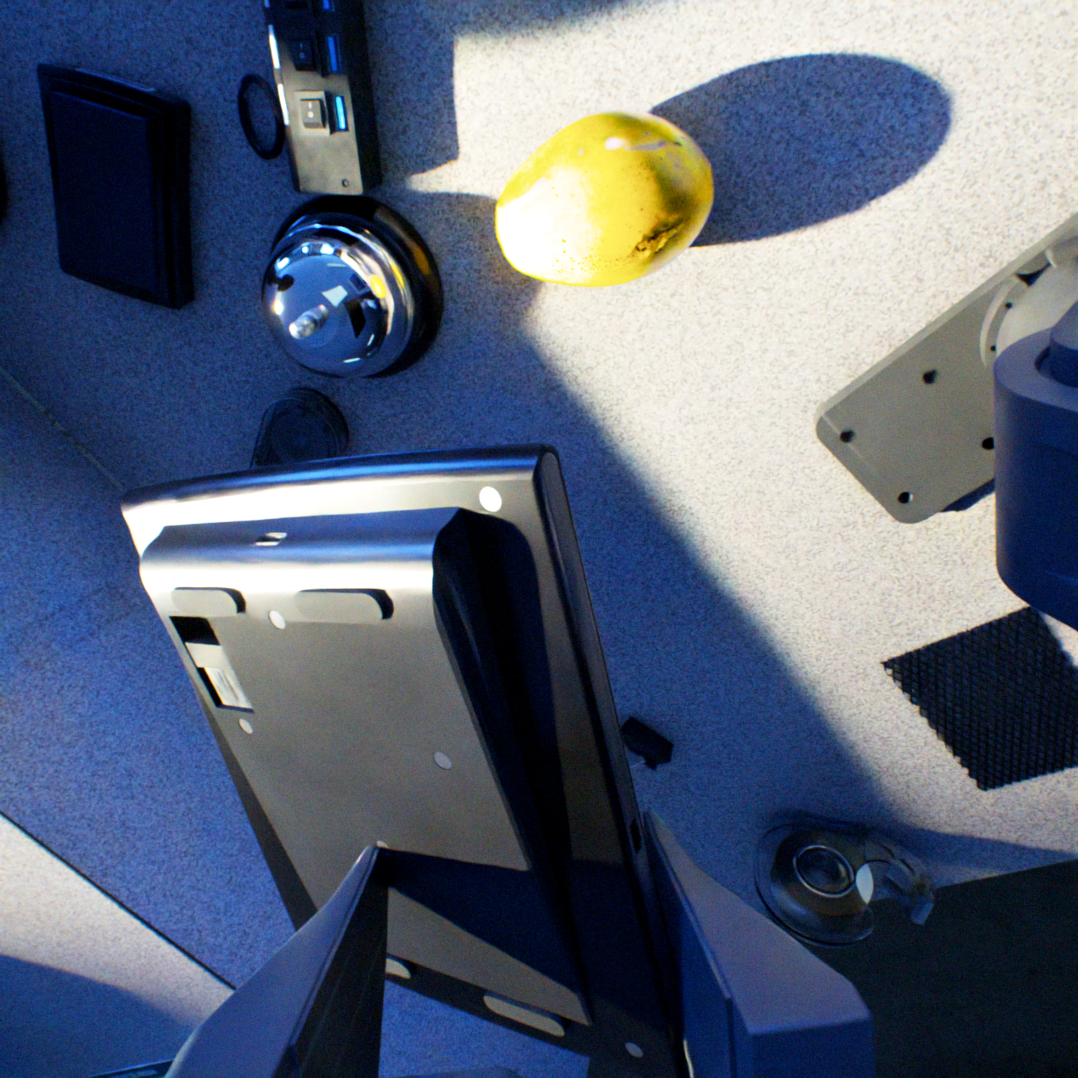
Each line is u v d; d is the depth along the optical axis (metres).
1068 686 0.393
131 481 0.466
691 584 0.413
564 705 0.150
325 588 0.155
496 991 0.199
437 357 0.376
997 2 0.256
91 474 0.459
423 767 0.166
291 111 0.307
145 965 0.407
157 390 0.425
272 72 0.321
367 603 0.148
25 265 0.400
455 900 0.187
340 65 0.294
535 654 0.149
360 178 0.316
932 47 0.267
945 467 0.337
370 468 0.154
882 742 0.442
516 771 0.160
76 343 0.420
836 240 0.308
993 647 0.392
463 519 0.145
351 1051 0.158
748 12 0.274
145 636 0.443
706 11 0.276
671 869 0.172
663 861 0.176
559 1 0.285
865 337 0.325
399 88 0.314
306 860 0.217
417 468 0.147
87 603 0.425
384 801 0.181
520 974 0.188
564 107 0.304
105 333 0.412
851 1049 0.125
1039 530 0.214
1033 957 1.914
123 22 0.323
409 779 0.171
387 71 0.311
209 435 0.433
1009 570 0.233
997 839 0.463
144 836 0.396
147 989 0.425
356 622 0.154
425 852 0.183
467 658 0.147
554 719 0.153
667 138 0.265
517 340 0.362
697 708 0.461
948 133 0.280
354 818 0.192
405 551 0.143
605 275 0.287
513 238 0.289
